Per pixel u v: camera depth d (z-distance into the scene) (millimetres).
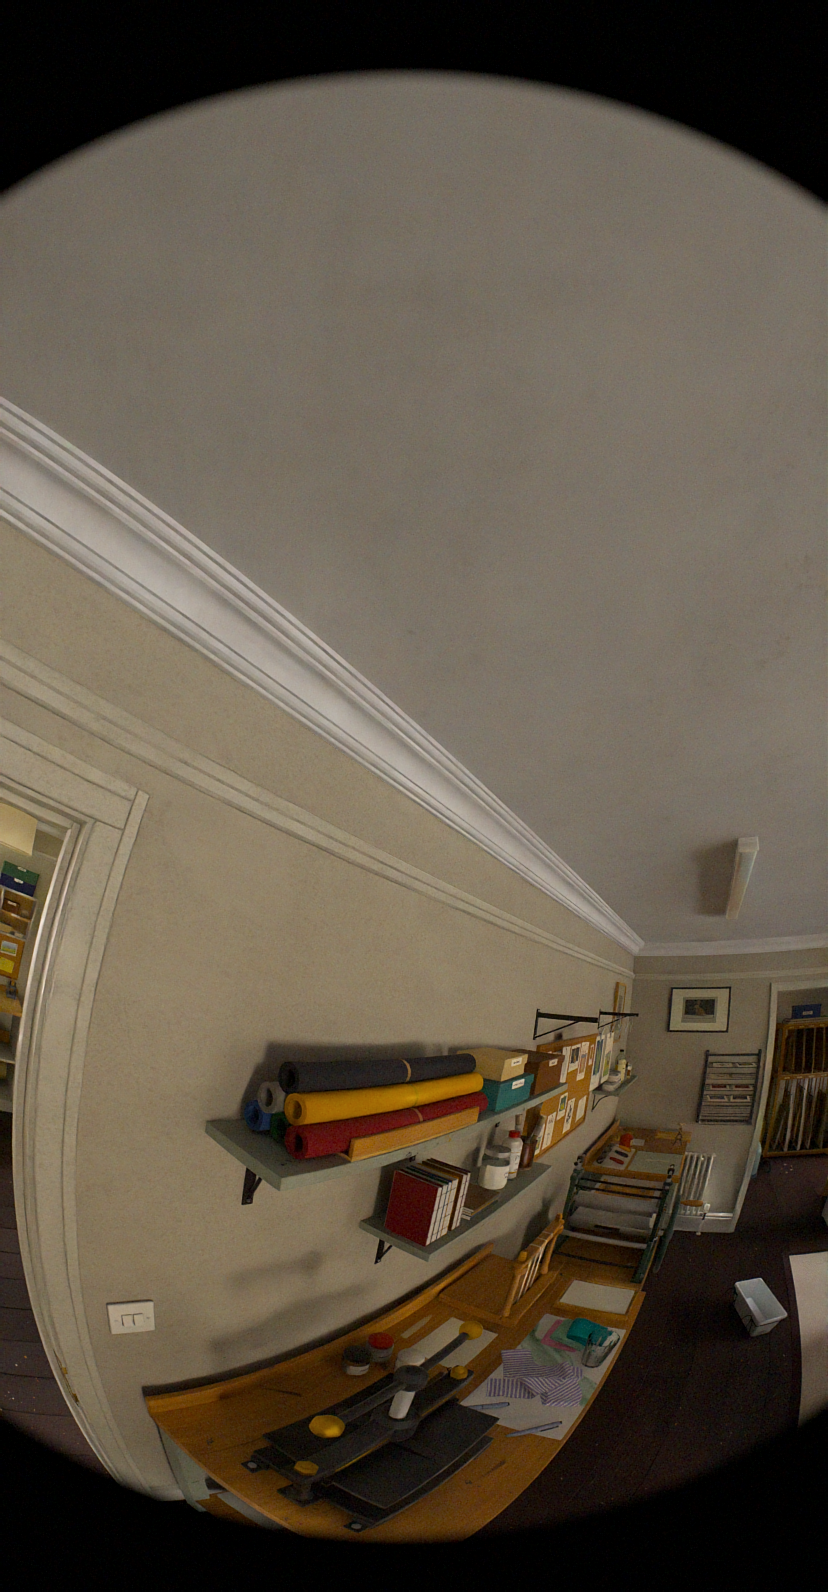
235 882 642
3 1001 2309
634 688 668
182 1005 540
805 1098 3236
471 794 1092
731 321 151
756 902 1721
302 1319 515
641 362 233
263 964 661
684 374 226
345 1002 788
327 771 821
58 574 434
